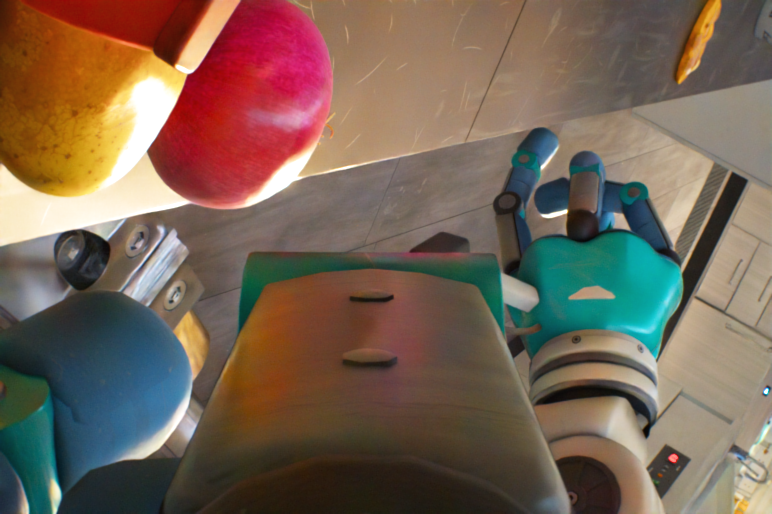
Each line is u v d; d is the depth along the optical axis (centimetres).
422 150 73.2
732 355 798.7
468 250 60.1
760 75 154.8
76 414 11.7
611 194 66.6
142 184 50.2
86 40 33.6
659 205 644.2
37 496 11.3
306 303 6.5
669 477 460.1
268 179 43.7
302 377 5.0
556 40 83.4
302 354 5.4
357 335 5.7
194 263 263.7
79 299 12.7
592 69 93.3
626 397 58.4
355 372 5.1
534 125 88.2
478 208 401.5
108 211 49.0
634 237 61.2
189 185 44.1
